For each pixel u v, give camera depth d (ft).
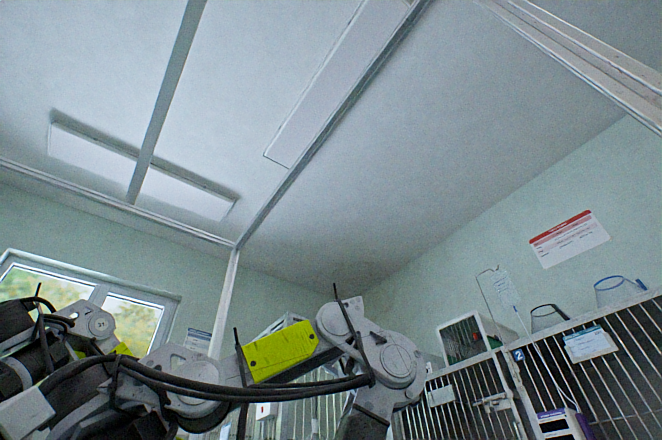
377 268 11.143
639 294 4.029
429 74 6.322
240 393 0.788
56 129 6.728
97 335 1.643
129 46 5.807
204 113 6.788
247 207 8.831
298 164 3.445
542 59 6.173
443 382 6.277
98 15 5.444
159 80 6.262
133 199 3.875
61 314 1.545
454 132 7.291
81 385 0.918
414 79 6.386
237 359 1.040
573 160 7.678
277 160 7.457
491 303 7.991
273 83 6.366
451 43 5.920
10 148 7.274
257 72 6.203
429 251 10.400
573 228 7.093
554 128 7.287
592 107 6.935
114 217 8.971
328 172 8.025
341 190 8.473
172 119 6.868
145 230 9.396
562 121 7.162
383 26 5.494
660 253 5.745
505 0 1.551
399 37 2.585
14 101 6.487
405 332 9.920
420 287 10.123
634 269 5.958
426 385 6.388
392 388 1.085
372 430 0.970
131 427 0.888
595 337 4.162
